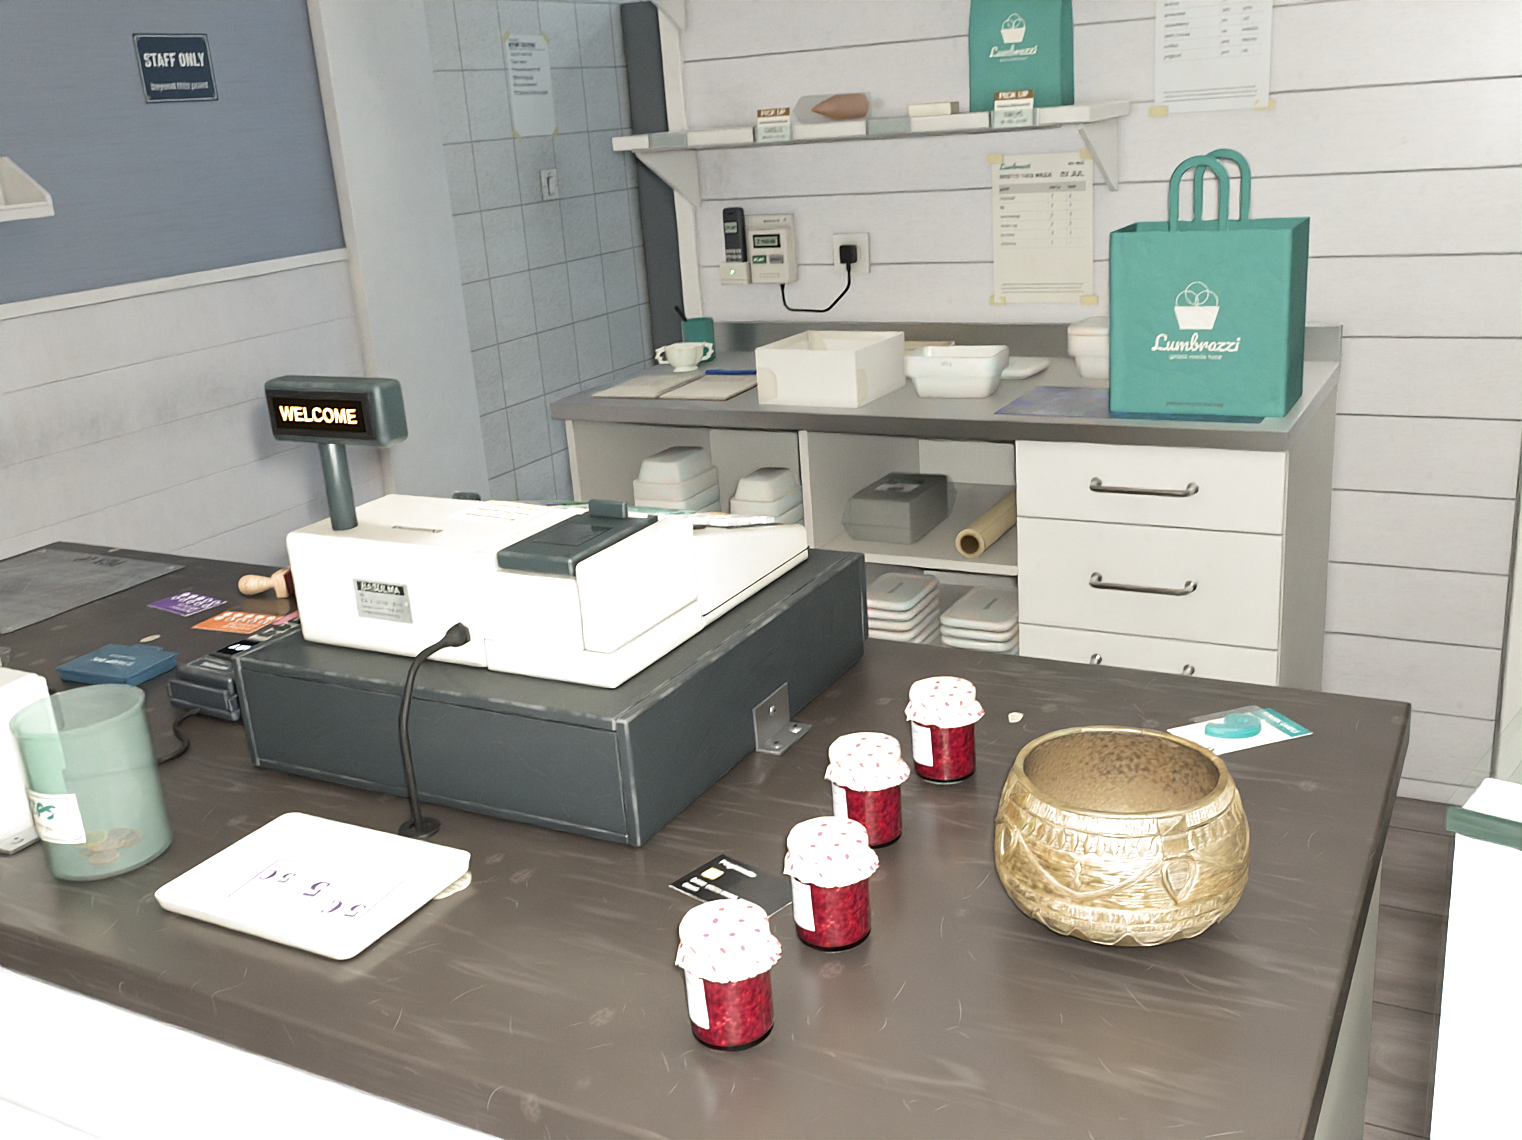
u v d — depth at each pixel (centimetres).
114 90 317.1
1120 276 236.6
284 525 370.2
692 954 81.5
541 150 450.9
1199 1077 78.0
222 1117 101.0
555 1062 83.3
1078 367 272.4
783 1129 76.5
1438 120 252.6
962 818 107.6
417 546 114.6
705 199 327.8
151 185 327.5
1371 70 255.1
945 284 305.3
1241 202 240.7
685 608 117.3
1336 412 275.6
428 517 122.6
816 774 116.4
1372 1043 220.1
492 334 437.6
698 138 290.6
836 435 279.3
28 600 177.7
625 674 109.8
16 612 173.4
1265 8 259.7
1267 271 225.4
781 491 289.0
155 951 98.0
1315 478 257.3
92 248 315.6
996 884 98.4
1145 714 122.9
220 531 352.3
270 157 356.8
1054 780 99.0
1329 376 259.6
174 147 332.0
